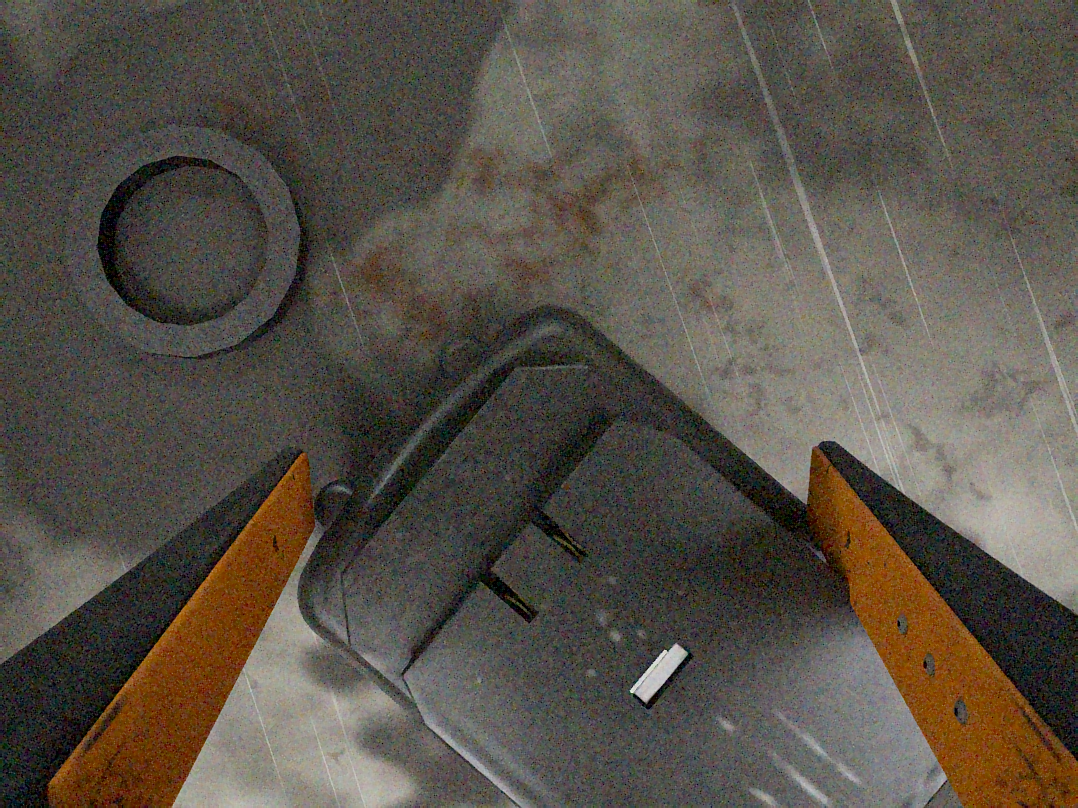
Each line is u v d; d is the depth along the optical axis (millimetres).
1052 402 197
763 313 197
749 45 199
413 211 198
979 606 109
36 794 85
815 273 198
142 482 197
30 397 197
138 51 199
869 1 199
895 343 197
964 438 197
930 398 197
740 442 197
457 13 199
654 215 198
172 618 114
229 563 129
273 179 191
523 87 199
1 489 197
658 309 197
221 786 195
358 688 195
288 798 195
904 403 197
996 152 198
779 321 197
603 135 198
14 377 197
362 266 198
